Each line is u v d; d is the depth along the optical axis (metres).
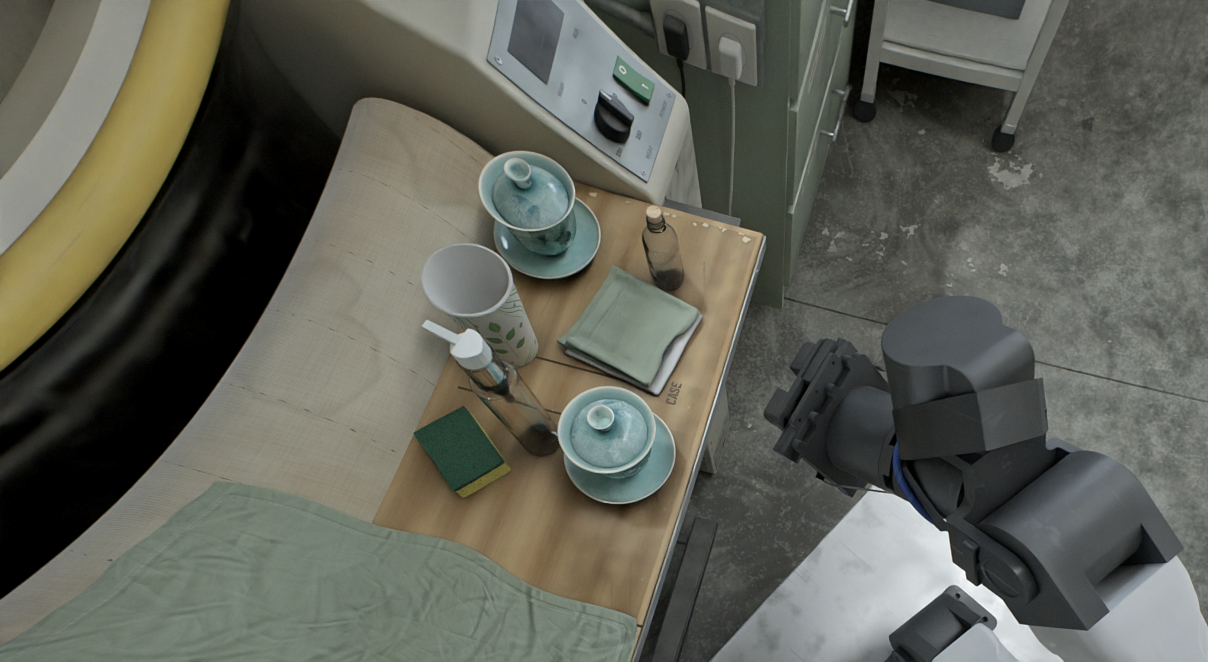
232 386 0.660
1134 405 1.838
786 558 1.643
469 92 0.731
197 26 0.657
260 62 0.773
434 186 0.729
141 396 0.712
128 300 0.689
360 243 0.698
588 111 0.752
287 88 0.797
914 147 2.015
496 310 0.621
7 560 0.683
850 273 1.882
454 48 0.699
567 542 0.673
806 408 0.382
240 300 0.760
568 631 0.649
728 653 0.694
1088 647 0.299
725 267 0.775
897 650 0.585
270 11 0.757
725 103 1.277
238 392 0.654
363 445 0.662
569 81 0.745
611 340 0.721
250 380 0.657
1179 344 1.901
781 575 1.630
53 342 0.645
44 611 0.596
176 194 0.700
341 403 0.658
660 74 1.263
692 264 0.773
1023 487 0.338
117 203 0.612
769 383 1.770
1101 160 2.051
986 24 1.847
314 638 0.627
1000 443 0.283
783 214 1.498
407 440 0.689
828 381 0.385
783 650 0.699
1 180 0.623
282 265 0.788
